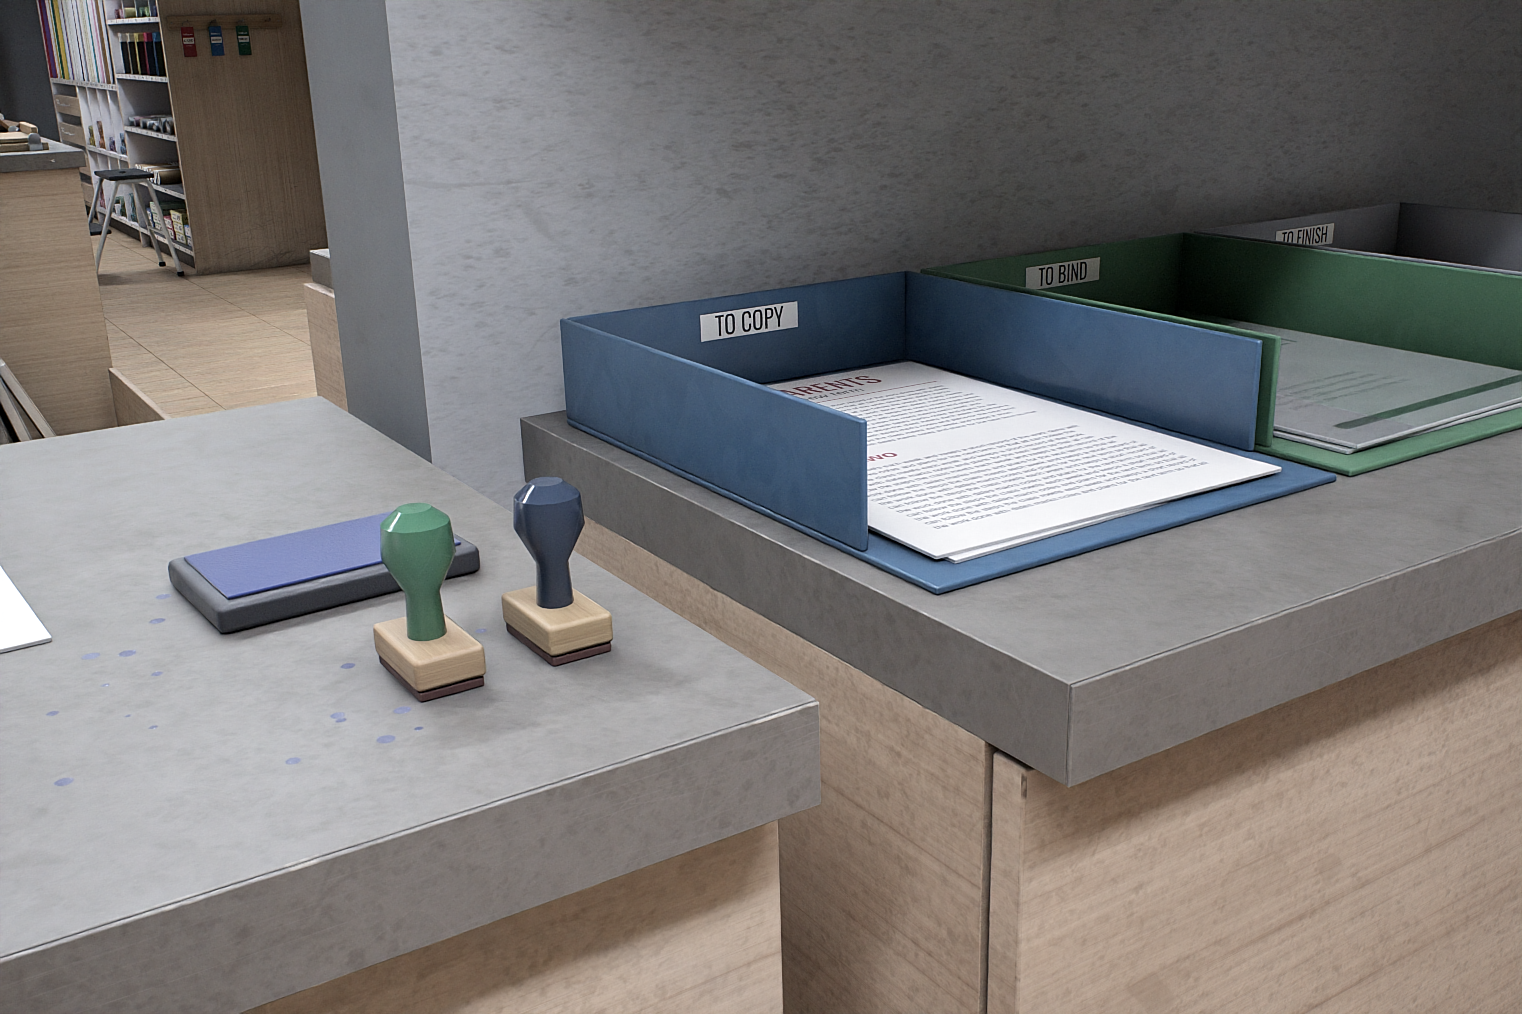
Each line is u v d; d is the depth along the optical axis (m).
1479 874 0.761
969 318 0.920
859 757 0.636
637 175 0.882
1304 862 0.667
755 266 0.944
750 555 0.680
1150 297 1.096
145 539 0.683
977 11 0.989
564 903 0.498
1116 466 0.727
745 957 0.550
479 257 0.841
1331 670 0.596
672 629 0.567
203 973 0.406
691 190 0.905
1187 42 1.103
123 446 0.838
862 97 0.956
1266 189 1.193
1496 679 0.721
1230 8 1.119
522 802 0.449
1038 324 0.870
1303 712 0.637
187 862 0.417
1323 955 0.697
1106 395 0.835
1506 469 0.733
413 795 0.450
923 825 0.605
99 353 3.105
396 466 0.786
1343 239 1.202
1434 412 0.803
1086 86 1.059
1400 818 0.704
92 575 0.639
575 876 0.467
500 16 0.812
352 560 0.610
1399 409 0.810
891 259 1.002
